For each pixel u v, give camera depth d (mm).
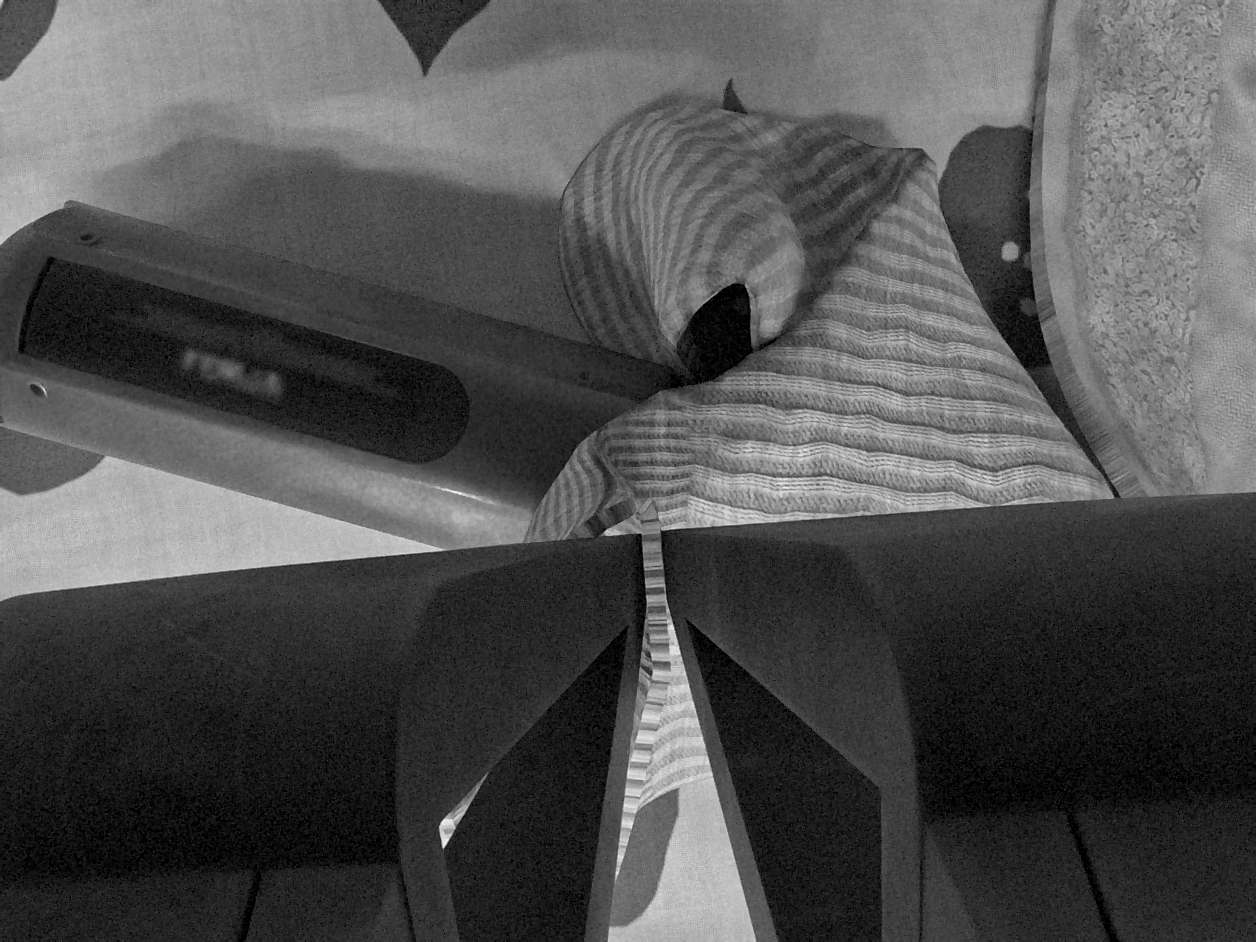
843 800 66
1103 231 163
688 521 121
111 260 126
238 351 124
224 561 168
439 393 124
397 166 170
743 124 164
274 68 171
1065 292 157
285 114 171
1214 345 164
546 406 125
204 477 137
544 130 170
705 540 68
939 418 128
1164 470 146
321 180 170
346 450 124
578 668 60
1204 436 160
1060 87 166
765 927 61
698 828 167
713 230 118
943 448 127
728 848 166
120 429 130
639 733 93
